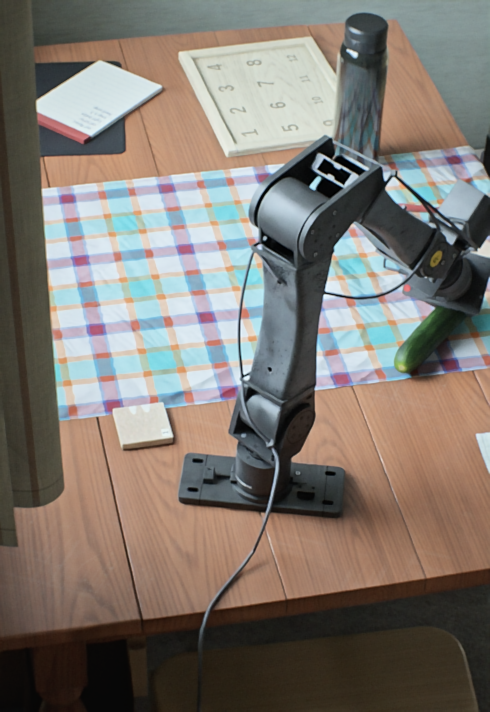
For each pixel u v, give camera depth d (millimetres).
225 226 2244
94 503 1845
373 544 1815
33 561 1774
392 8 3223
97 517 1829
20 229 1374
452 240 1877
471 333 2095
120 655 2384
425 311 2124
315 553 1802
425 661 2065
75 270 2158
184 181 2320
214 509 1846
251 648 2071
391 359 2050
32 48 1277
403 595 1888
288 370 1729
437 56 3326
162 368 2020
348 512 1851
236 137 2403
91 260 2175
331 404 1985
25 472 1568
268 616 1858
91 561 1779
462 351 2067
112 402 1970
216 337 2068
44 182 2307
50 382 1511
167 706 1995
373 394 2001
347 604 1876
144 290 2132
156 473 1885
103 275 2152
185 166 2350
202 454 1897
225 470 1879
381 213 1697
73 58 2566
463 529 1837
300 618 2677
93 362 2023
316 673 2044
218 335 2071
